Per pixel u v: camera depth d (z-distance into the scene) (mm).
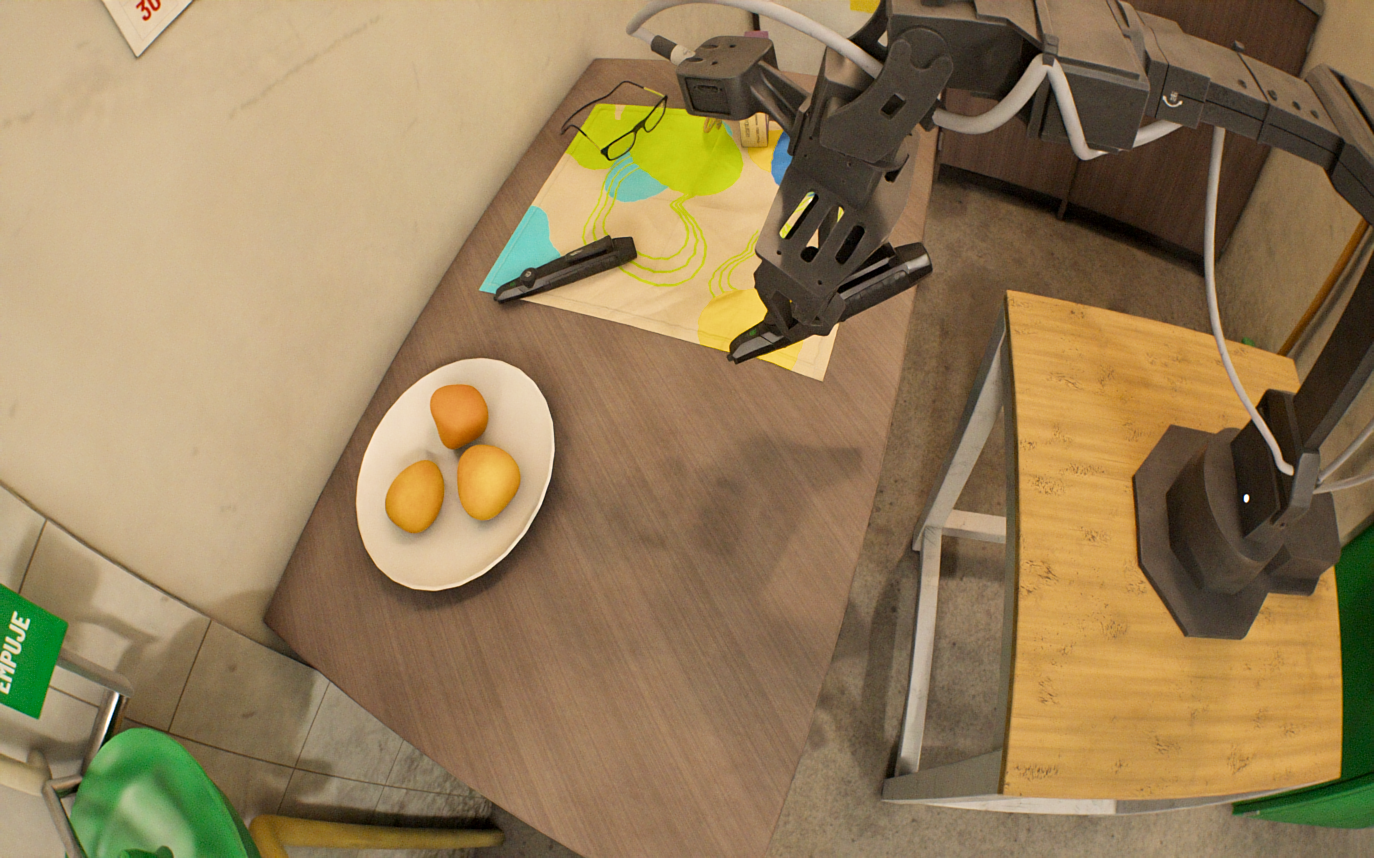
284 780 578
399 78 547
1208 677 378
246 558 510
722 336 564
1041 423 536
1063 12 178
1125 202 1251
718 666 436
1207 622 393
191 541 446
